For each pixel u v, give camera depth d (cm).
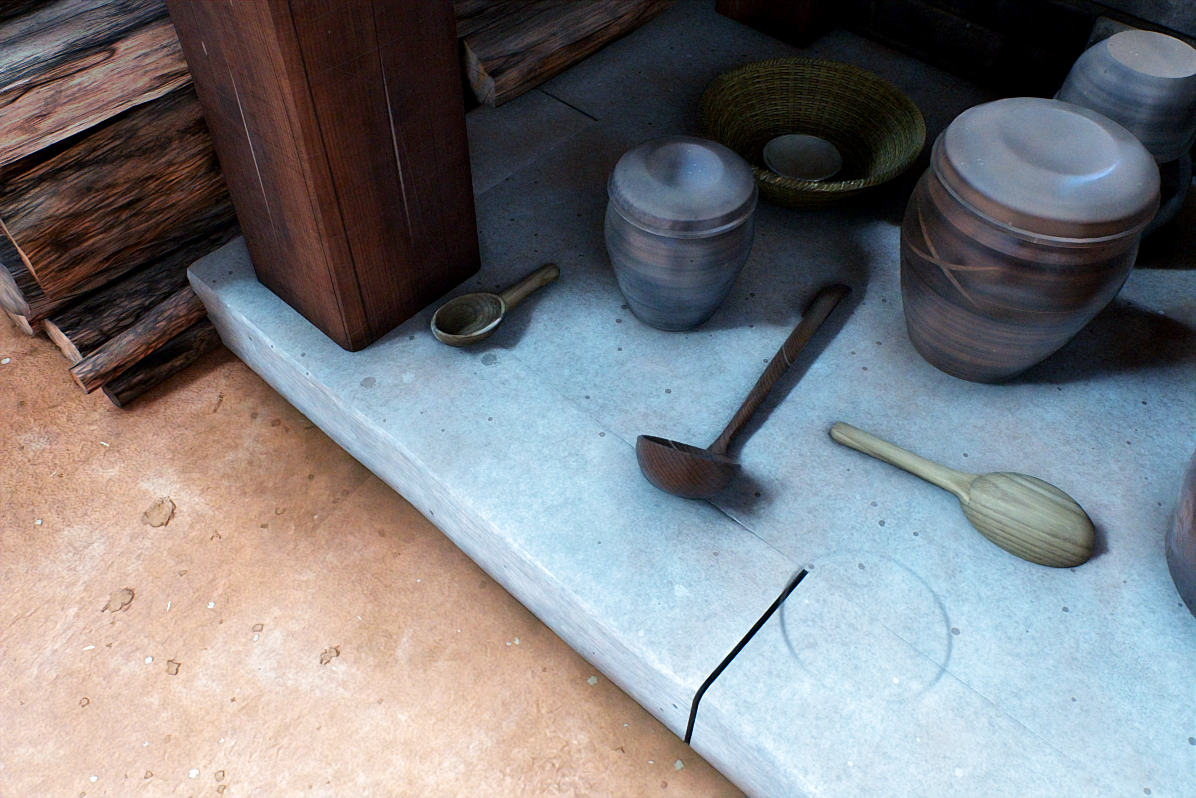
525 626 95.3
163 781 85.1
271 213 95.6
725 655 81.0
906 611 84.0
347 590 97.6
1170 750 76.4
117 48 89.1
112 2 91.4
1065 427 97.8
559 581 85.9
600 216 118.4
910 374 102.2
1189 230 118.5
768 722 77.2
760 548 87.9
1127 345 105.5
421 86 89.1
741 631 82.5
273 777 85.5
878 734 76.7
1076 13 124.6
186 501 104.3
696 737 84.4
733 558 87.2
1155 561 87.7
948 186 87.2
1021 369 98.4
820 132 127.7
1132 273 113.2
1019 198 82.8
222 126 91.9
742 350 104.0
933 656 81.3
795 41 144.2
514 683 91.5
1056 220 82.0
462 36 125.8
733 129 124.0
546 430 96.2
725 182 93.8
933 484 92.9
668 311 101.2
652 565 86.6
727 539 88.5
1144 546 88.7
